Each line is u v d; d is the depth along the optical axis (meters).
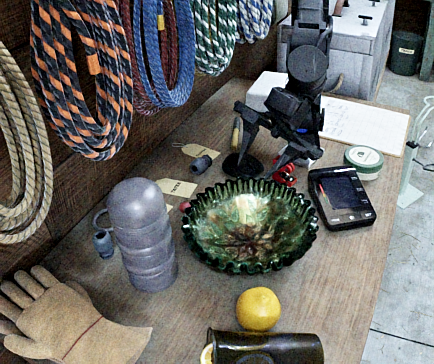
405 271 1.568
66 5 0.377
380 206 0.735
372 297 0.575
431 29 2.782
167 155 0.908
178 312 0.579
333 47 1.084
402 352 1.279
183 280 0.627
